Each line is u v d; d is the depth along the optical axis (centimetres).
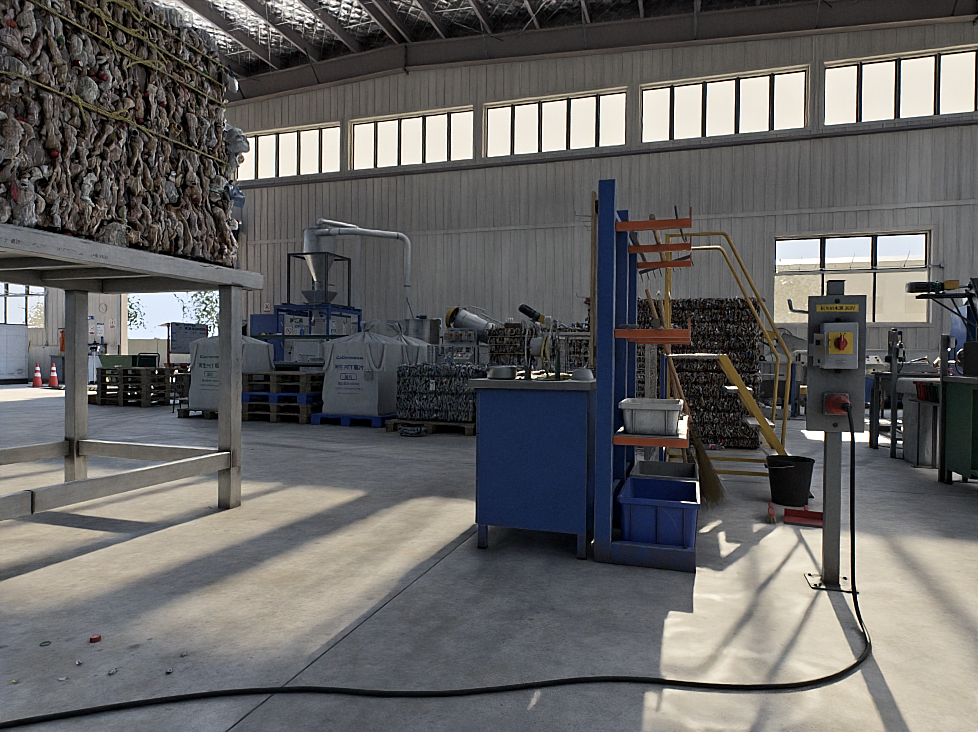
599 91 1494.6
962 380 460.1
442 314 1613.8
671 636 216.5
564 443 300.1
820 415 266.4
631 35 1435.9
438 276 1617.6
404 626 222.4
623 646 208.6
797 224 1356.8
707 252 1414.3
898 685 185.3
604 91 1493.3
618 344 352.4
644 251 348.6
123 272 382.6
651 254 1452.0
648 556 287.0
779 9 1339.9
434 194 1618.5
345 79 1654.7
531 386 302.9
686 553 281.8
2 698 173.4
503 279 1563.5
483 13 1489.4
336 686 181.5
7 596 246.0
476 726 162.5
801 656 202.8
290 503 405.6
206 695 174.3
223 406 389.8
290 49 1665.0
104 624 221.5
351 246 1695.5
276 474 504.0
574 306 1508.8
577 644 209.7
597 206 294.8
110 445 421.7
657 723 164.7
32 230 269.8
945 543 331.0
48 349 2042.9
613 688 182.0
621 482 352.5
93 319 1981.3
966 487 479.9
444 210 1610.9
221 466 380.8
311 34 1596.1
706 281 1415.4
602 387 292.8
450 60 1573.6
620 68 1470.5
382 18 1519.2
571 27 1472.8
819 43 1340.6
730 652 205.1
